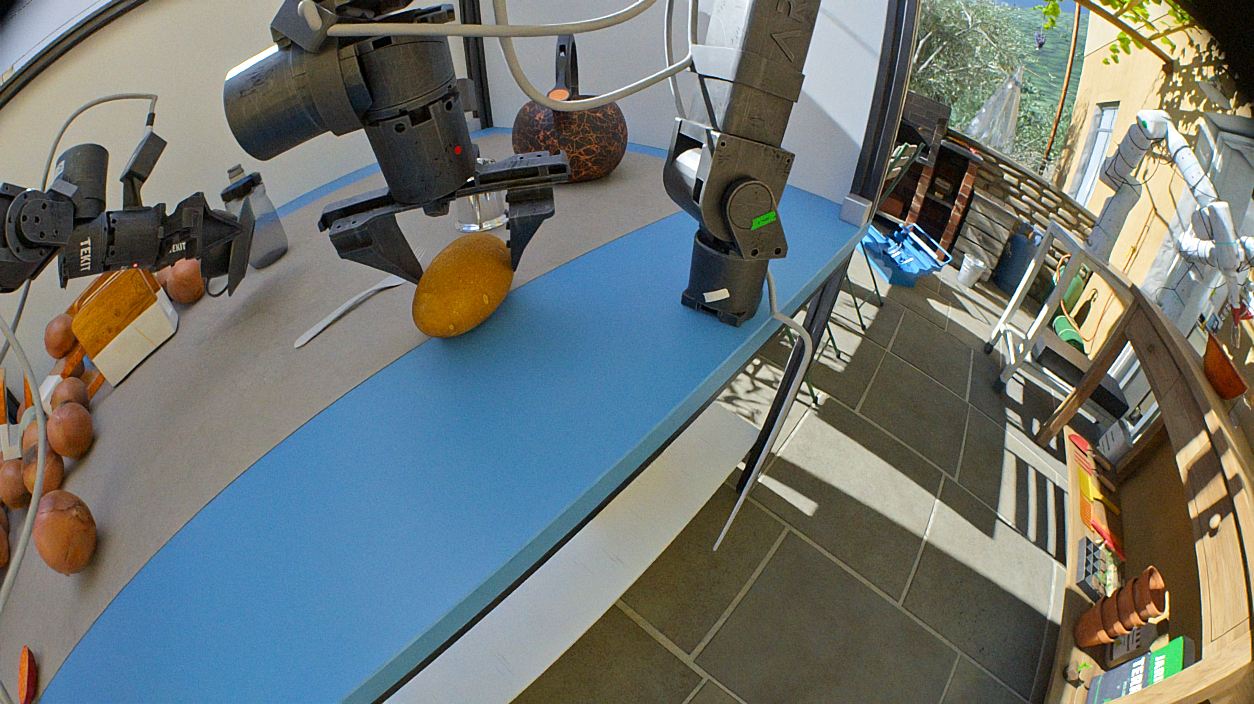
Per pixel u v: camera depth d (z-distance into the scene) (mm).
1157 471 590
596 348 293
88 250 129
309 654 155
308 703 139
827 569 950
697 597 929
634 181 539
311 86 113
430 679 608
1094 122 1259
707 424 970
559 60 397
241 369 300
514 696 599
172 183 441
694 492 853
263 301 382
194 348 336
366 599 178
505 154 689
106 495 201
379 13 131
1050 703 447
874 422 1264
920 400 1327
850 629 839
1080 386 902
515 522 208
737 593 930
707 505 1090
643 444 246
